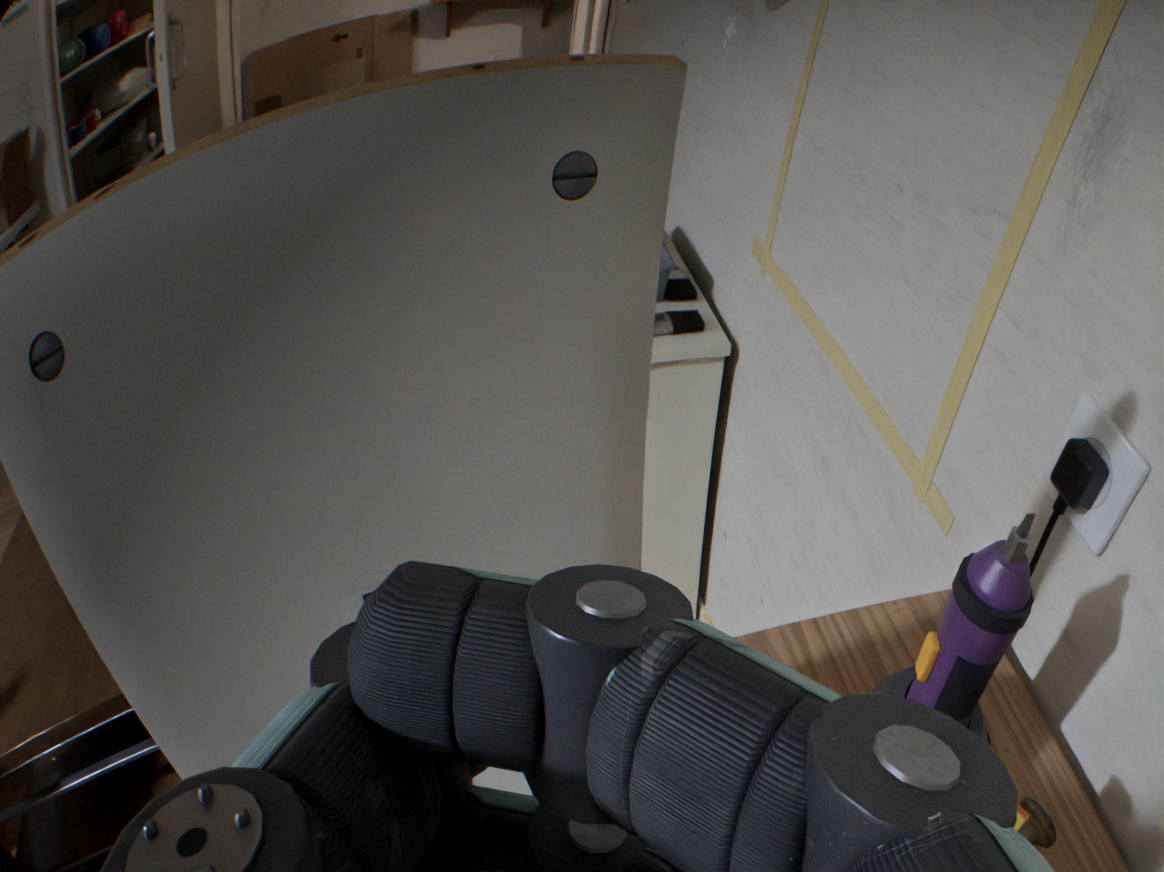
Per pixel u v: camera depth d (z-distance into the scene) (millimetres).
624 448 247
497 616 66
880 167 588
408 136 107
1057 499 515
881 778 65
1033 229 471
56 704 438
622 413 234
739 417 1045
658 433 1021
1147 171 372
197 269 84
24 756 398
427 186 123
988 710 591
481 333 172
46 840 534
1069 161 417
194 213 72
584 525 264
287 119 77
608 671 68
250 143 73
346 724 61
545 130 133
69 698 454
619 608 72
